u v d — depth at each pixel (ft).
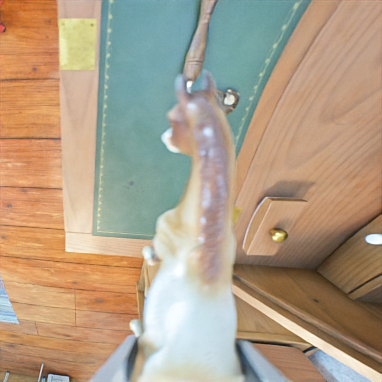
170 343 0.322
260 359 0.292
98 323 6.467
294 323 1.138
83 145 1.169
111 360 0.326
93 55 0.921
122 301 5.764
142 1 0.805
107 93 1.009
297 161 1.091
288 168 1.115
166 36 0.857
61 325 6.722
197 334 0.314
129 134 1.112
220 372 0.292
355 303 1.273
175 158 1.157
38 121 3.421
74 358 8.060
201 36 0.800
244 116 0.996
